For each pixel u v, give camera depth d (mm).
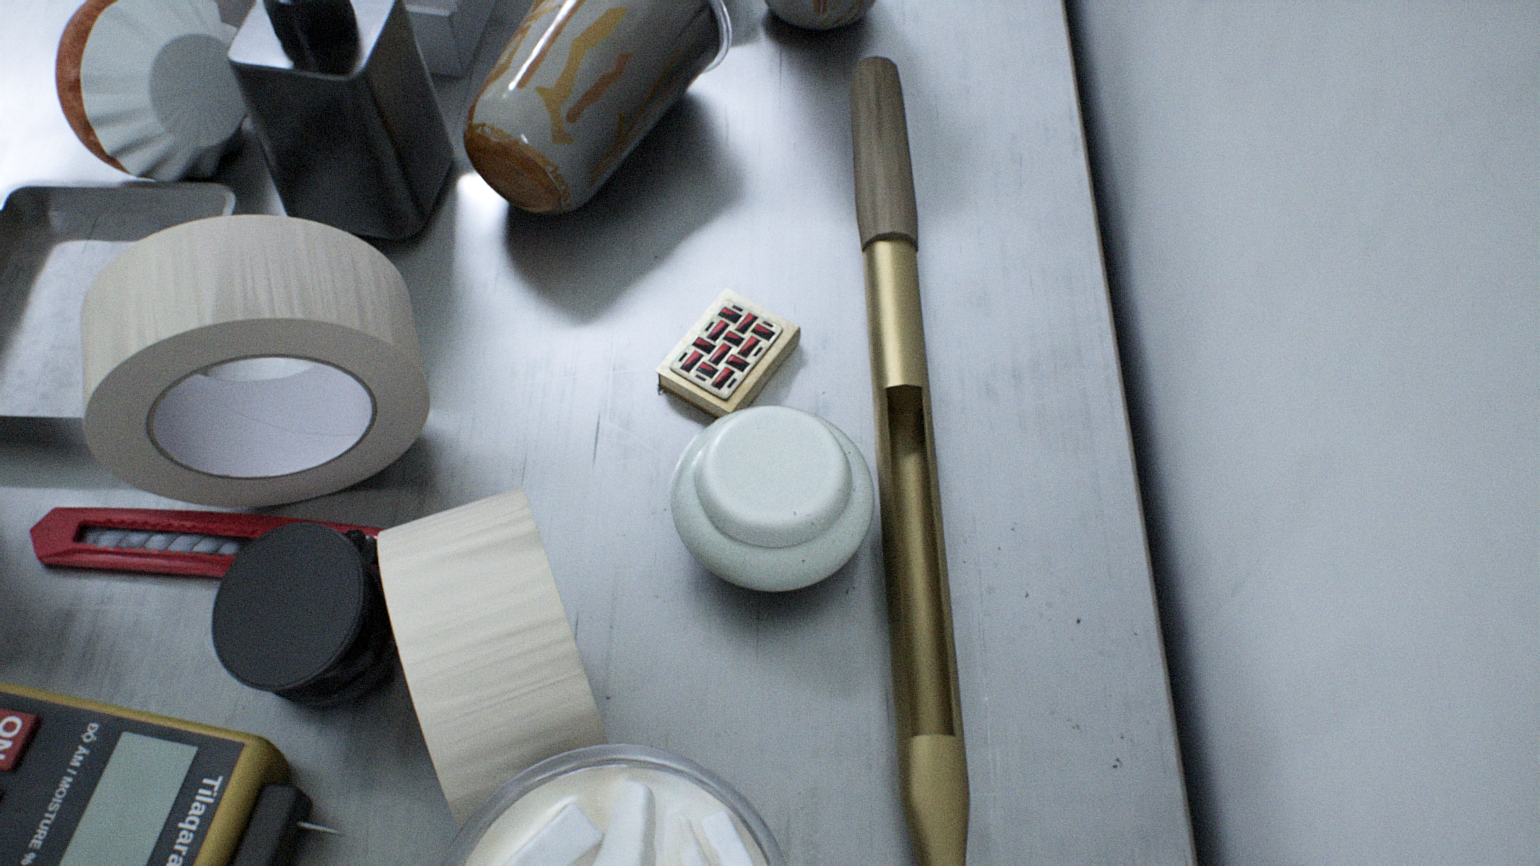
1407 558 339
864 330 569
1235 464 463
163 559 501
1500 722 294
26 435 531
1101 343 565
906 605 496
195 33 567
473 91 648
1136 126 599
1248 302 455
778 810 456
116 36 549
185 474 484
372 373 466
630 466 531
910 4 684
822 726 472
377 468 518
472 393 550
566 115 551
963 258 591
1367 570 361
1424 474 331
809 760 465
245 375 555
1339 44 387
